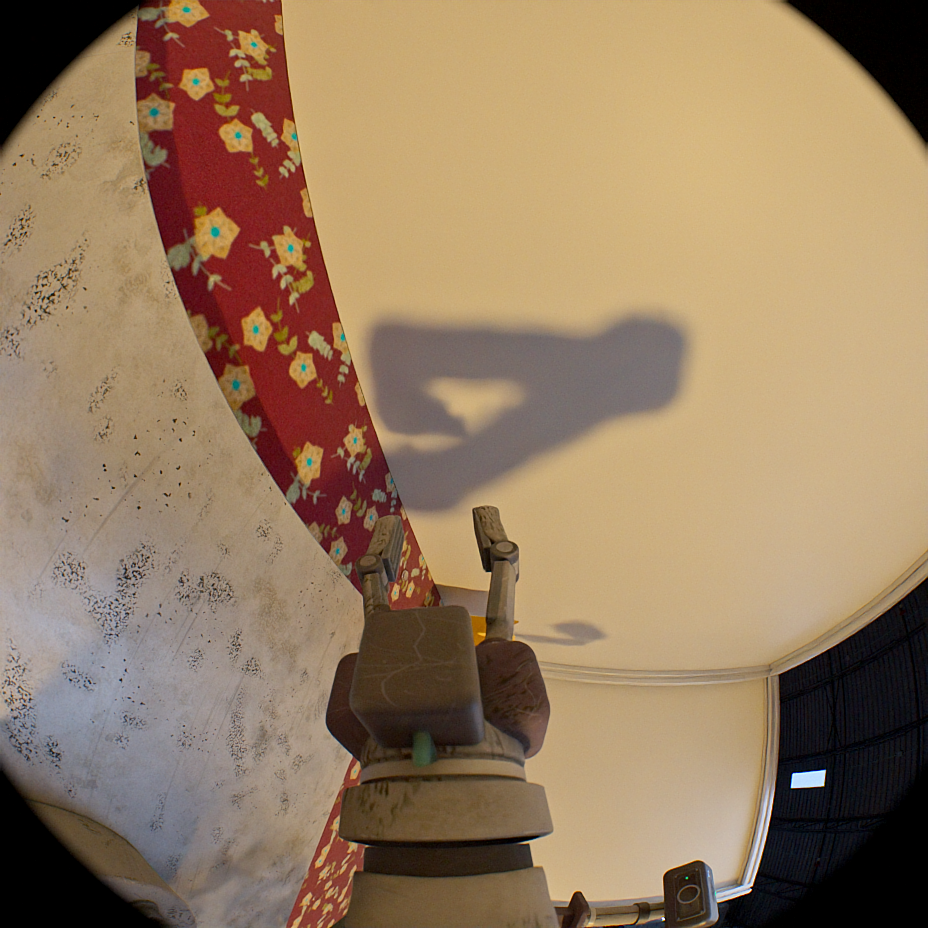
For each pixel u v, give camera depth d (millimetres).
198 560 126
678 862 251
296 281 190
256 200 134
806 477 206
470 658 52
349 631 269
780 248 111
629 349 201
